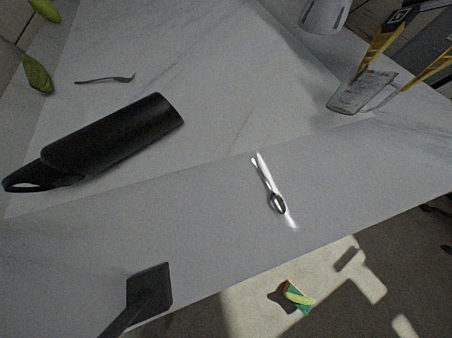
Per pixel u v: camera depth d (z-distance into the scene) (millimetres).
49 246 188
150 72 358
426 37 879
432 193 233
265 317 671
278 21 506
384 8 1336
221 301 693
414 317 682
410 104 327
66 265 179
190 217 208
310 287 724
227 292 708
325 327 660
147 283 165
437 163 258
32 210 207
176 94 324
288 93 334
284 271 751
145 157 250
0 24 418
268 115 301
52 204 211
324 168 249
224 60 389
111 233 197
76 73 349
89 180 229
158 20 487
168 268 178
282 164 250
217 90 333
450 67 835
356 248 806
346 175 244
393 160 259
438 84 968
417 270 766
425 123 302
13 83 329
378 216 215
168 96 320
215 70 367
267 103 317
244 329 651
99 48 401
